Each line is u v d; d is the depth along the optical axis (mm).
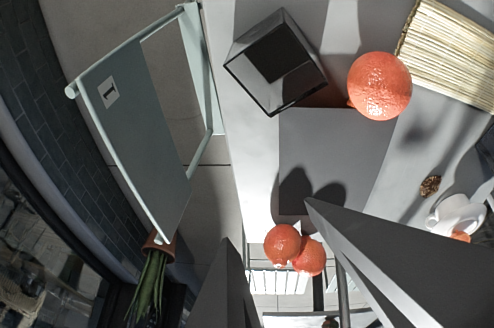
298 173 436
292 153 406
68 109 1207
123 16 960
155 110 454
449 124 361
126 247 1745
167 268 2586
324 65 327
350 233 57
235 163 455
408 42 281
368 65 255
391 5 260
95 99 308
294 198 487
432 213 518
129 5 927
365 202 483
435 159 413
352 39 298
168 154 508
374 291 57
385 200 494
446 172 431
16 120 857
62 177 1164
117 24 984
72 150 1249
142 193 426
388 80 243
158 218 475
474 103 318
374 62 252
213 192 1670
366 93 259
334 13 279
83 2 902
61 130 1159
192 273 2604
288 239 508
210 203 1749
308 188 462
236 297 60
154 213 462
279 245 504
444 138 380
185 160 1502
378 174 448
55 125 1112
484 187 451
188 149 1445
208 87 679
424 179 448
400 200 492
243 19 295
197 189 1664
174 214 536
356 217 60
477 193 465
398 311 52
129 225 1817
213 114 735
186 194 589
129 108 382
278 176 468
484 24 244
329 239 71
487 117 339
